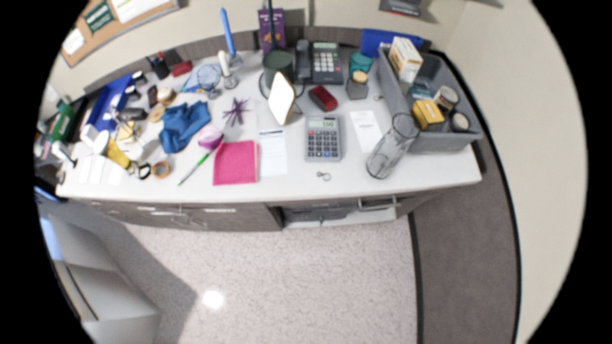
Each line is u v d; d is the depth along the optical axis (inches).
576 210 8.33
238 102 27.11
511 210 20.94
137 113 24.55
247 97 27.48
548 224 13.17
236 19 27.40
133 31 22.56
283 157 23.86
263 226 43.88
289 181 22.75
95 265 33.00
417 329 43.02
